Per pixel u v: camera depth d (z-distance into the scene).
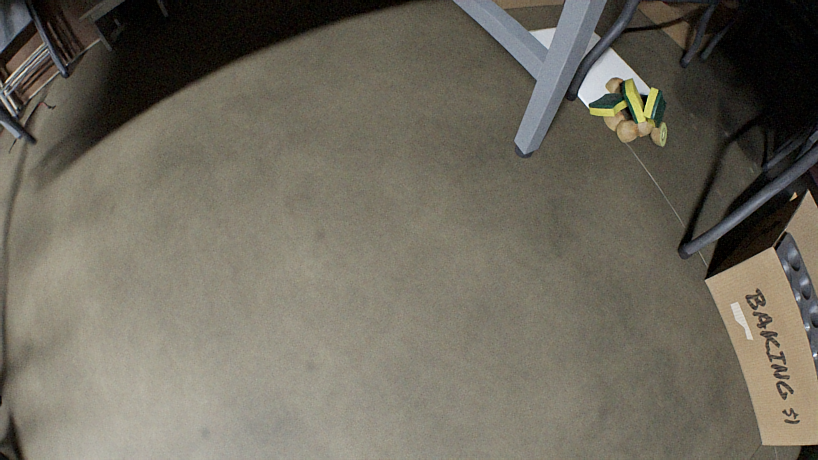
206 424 0.450
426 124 0.682
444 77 0.739
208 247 0.574
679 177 0.648
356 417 0.470
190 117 0.705
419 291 0.549
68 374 0.449
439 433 0.461
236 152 0.658
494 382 0.492
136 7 1.037
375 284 0.553
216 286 0.546
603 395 0.476
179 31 0.881
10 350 0.440
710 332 0.506
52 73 0.866
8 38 0.519
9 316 0.477
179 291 0.539
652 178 0.644
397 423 0.467
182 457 0.420
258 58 0.782
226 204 0.609
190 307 0.529
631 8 0.493
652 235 0.589
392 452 0.449
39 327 0.480
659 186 0.636
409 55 0.771
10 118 0.087
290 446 0.447
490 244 0.581
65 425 0.400
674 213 0.610
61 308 0.506
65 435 0.390
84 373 0.457
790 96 0.889
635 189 0.630
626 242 0.583
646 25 0.914
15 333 0.462
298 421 0.464
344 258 0.570
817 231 0.413
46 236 0.577
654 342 0.507
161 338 0.503
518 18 0.856
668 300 0.537
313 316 0.531
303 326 0.524
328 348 0.511
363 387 0.489
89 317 0.506
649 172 0.649
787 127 0.783
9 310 0.483
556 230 0.592
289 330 0.520
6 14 0.443
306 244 0.579
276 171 0.638
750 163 0.683
